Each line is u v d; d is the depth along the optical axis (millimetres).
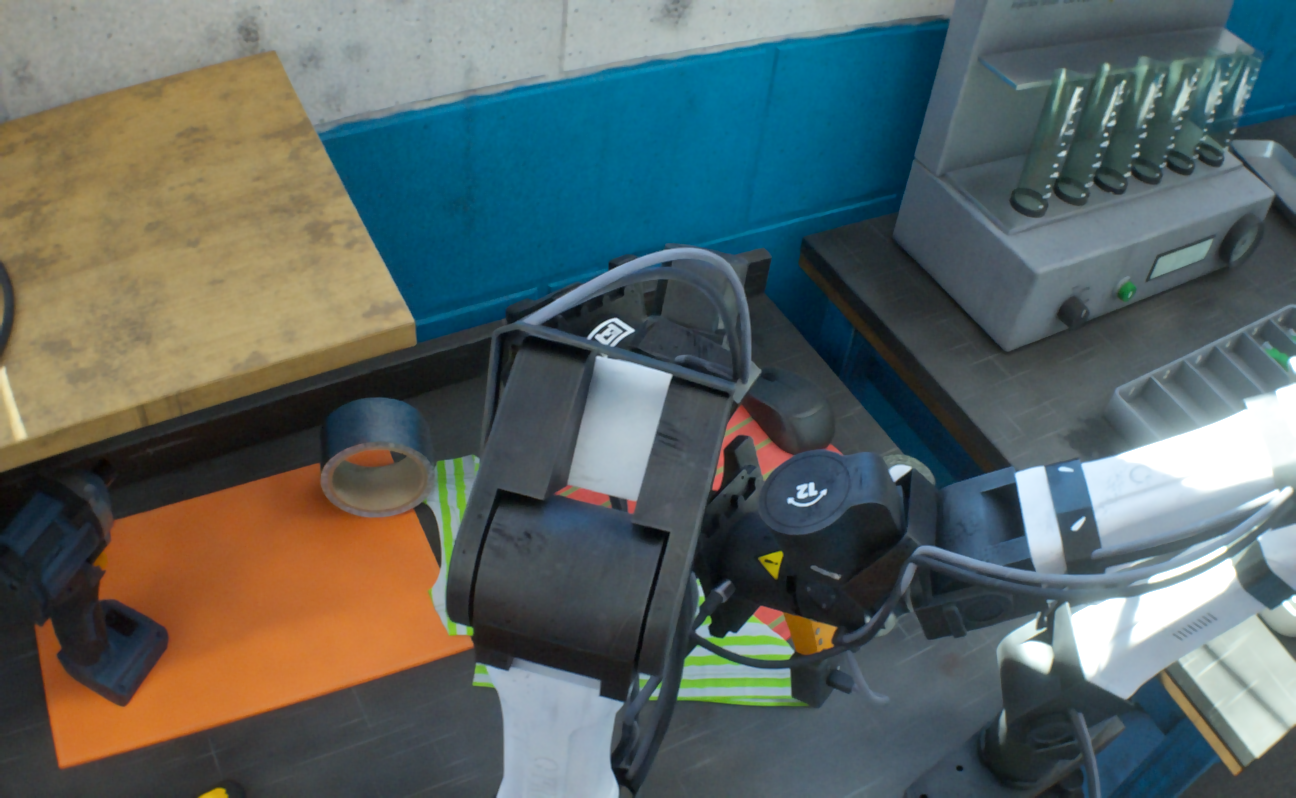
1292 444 533
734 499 693
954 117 1034
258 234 619
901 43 1095
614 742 804
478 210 983
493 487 437
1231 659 832
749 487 708
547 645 436
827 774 798
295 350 556
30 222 612
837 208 1231
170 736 755
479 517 432
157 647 791
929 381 1051
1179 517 563
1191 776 880
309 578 873
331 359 567
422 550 906
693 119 1034
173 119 700
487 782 770
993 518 611
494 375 474
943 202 1086
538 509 439
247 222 626
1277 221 1333
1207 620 634
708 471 440
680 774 790
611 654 430
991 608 602
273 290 586
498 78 898
